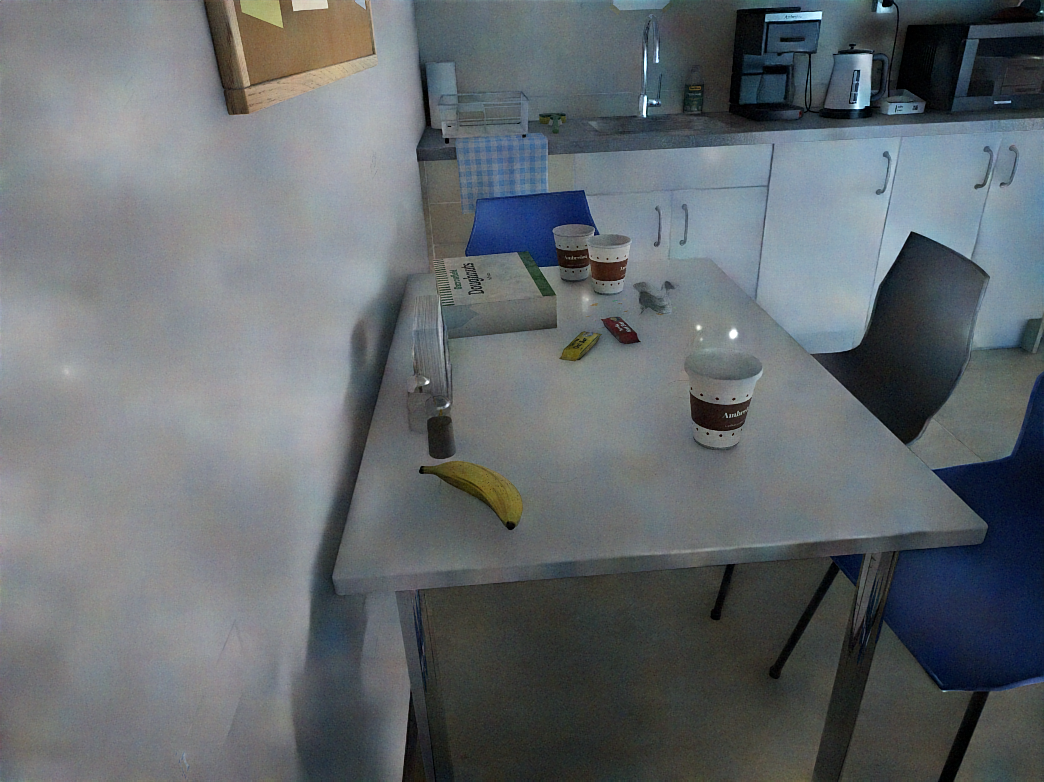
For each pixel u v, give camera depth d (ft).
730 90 9.058
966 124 7.816
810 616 4.578
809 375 3.673
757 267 8.538
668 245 8.330
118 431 1.261
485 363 3.952
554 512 2.718
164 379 1.450
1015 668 3.044
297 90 2.459
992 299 8.971
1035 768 4.271
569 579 5.876
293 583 2.229
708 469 2.940
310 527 2.467
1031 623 3.339
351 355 3.383
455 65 9.011
